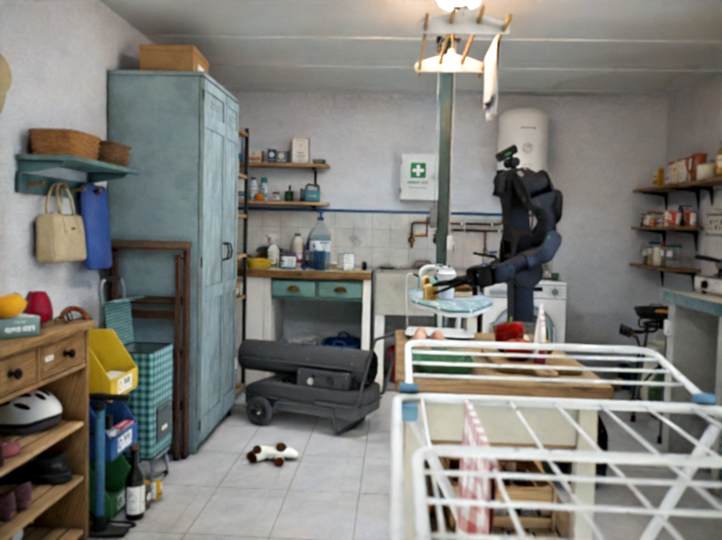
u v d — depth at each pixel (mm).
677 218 4854
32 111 2885
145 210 3629
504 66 4662
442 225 4079
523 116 5234
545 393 1627
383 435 4123
